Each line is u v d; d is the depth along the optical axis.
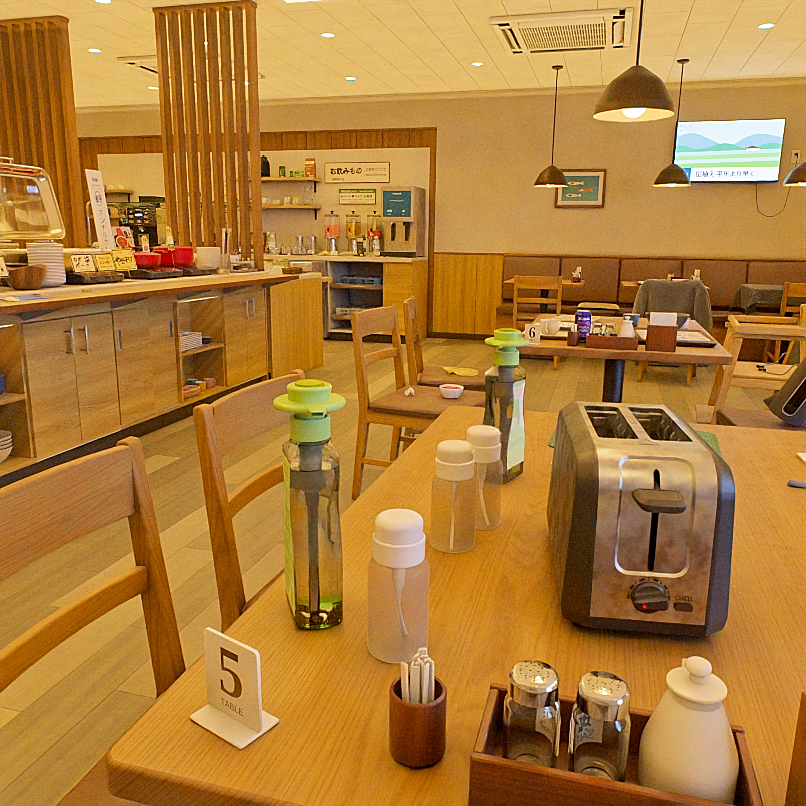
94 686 1.768
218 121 4.961
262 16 5.028
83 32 5.486
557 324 2.757
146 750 0.524
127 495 1.030
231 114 4.932
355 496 3.035
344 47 5.815
